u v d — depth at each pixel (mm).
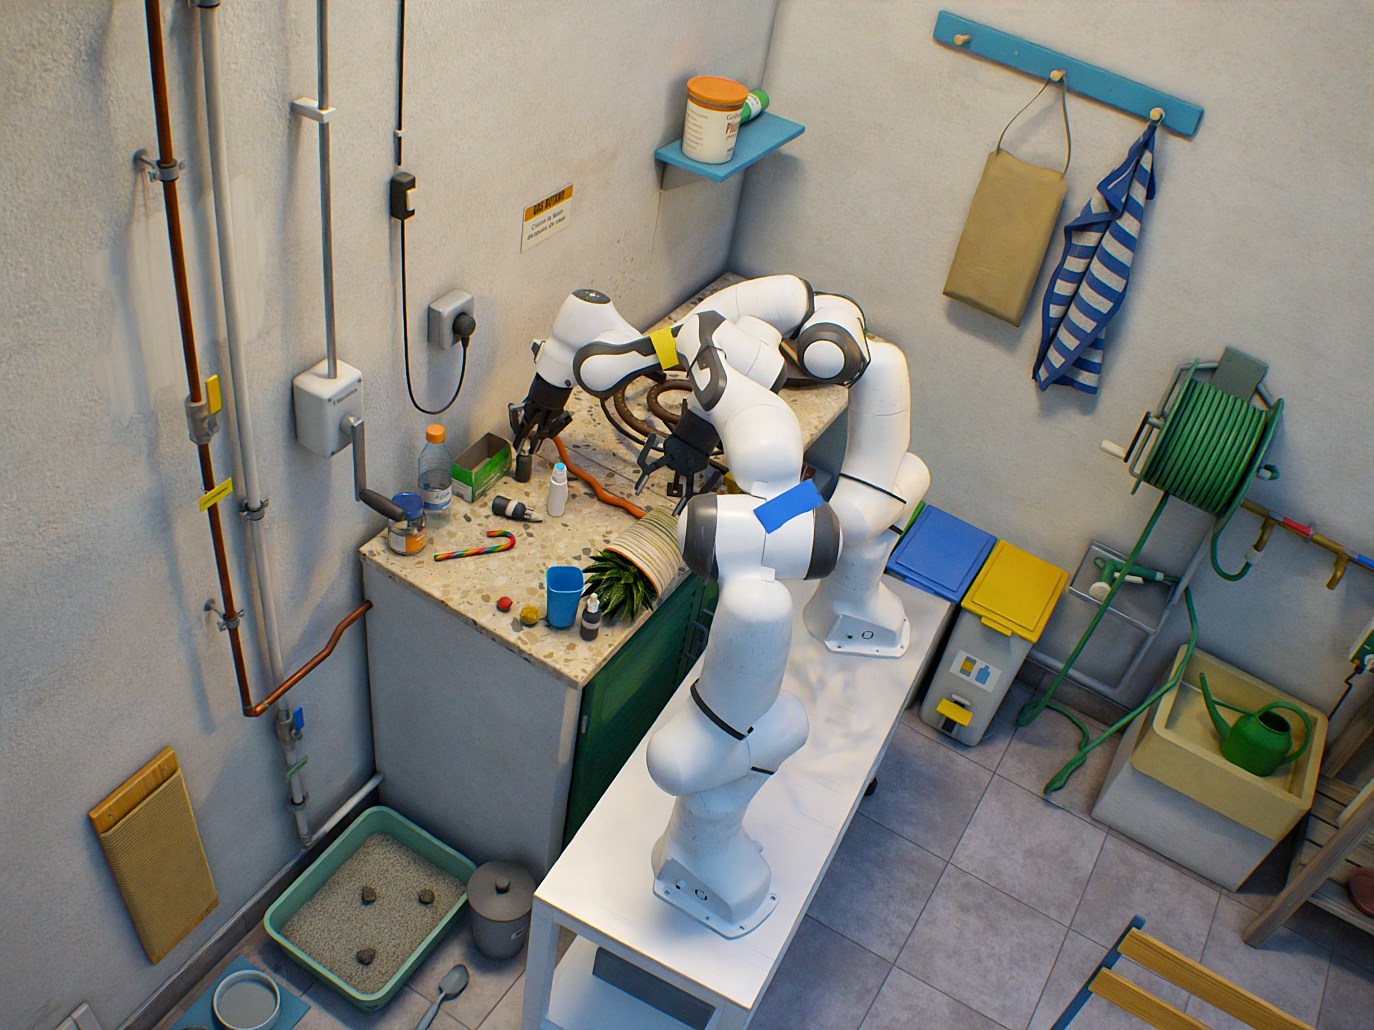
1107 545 2918
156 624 1723
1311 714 2790
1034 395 2807
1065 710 3212
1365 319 2278
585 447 2428
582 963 2242
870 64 2570
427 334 2024
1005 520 3046
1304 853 2648
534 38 1878
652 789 2018
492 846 2483
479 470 2216
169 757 1868
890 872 2759
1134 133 2343
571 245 2318
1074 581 2821
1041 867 2826
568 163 2161
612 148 2275
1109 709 3173
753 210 2945
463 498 2252
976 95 2482
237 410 1641
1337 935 2771
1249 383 2485
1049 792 2973
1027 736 3141
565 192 2197
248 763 2130
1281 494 2589
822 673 2276
